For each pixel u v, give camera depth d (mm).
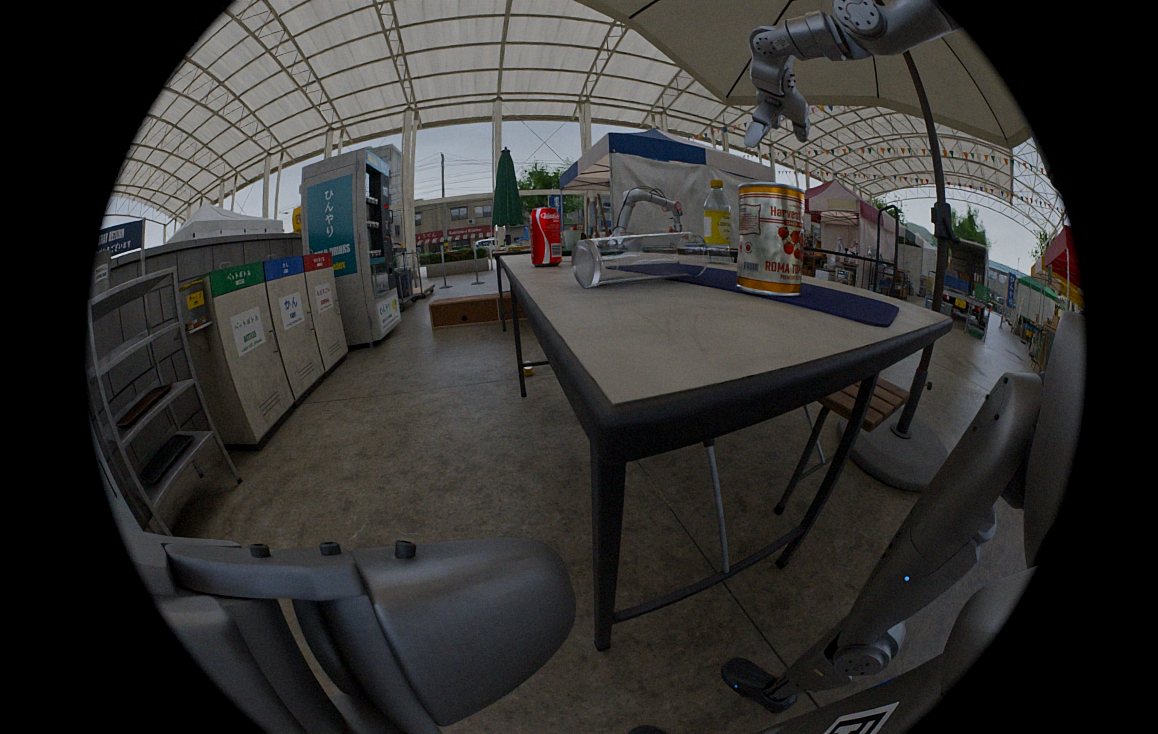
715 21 1074
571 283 357
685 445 105
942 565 79
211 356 701
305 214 1809
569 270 517
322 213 1873
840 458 449
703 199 3991
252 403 914
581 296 273
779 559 583
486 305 2964
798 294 261
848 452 436
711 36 1237
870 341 144
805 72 1309
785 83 226
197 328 559
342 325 2086
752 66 231
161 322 479
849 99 1292
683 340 151
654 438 98
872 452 817
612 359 130
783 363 119
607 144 3447
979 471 73
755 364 120
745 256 273
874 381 384
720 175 3930
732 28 1120
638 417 94
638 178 3612
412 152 8420
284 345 1264
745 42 1260
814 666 175
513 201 3899
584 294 282
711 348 139
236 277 806
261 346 1038
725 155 3846
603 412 95
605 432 94
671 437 100
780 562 578
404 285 4258
